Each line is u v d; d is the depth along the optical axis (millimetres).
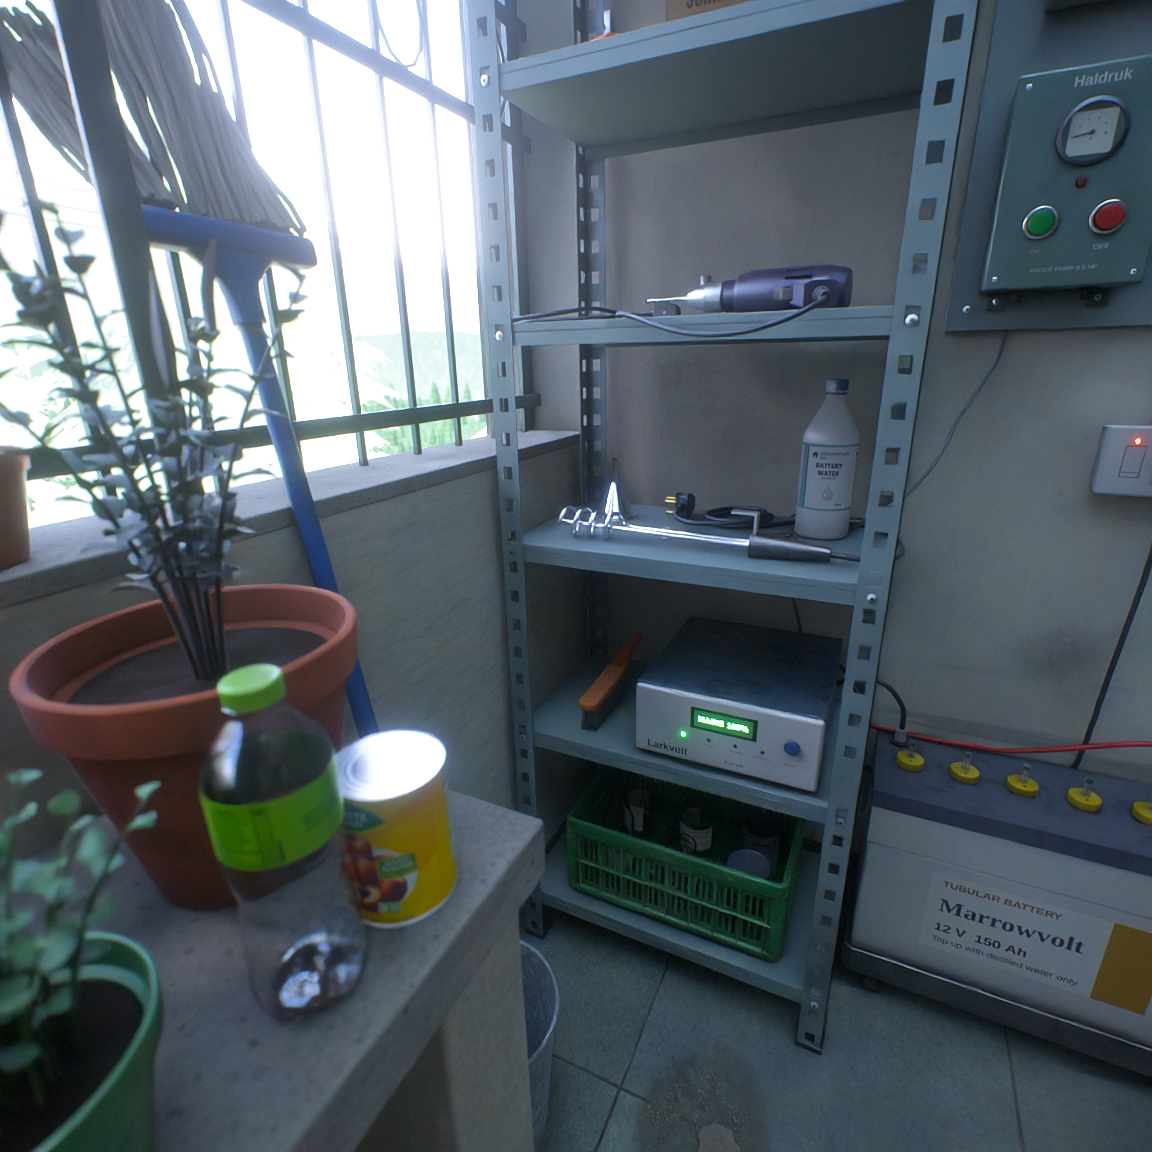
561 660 1299
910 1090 986
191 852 399
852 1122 946
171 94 564
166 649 480
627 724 1111
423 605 873
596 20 1010
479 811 520
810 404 1088
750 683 978
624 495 1115
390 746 434
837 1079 1002
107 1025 275
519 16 1101
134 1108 257
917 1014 1098
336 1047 343
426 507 852
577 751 1069
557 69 755
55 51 528
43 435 337
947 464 1026
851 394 1056
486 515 984
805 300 732
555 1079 1010
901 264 665
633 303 1165
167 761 361
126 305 488
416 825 398
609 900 1175
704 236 1079
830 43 722
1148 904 886
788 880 1016
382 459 958
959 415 924
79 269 330
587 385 1200
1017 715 1096
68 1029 273
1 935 246
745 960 1070
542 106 887
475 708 1026
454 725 978
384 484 774
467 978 430
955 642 1103
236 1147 300
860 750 848
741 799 957
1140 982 922
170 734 348
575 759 1433
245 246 598
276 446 632
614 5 1032
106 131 462
